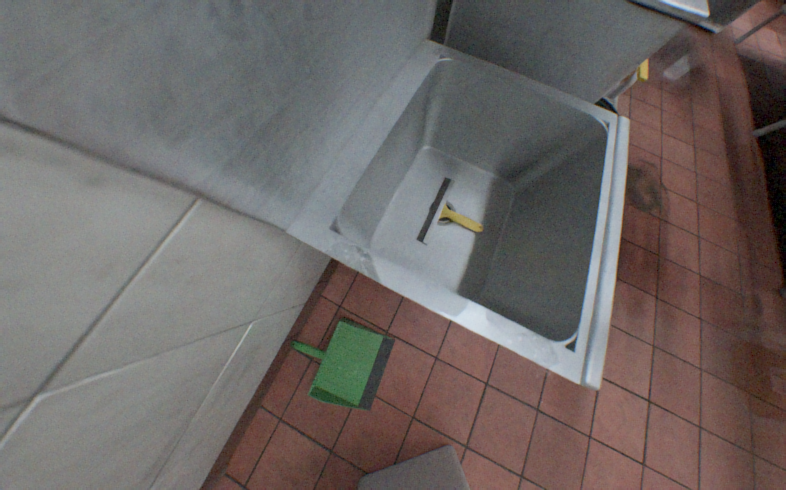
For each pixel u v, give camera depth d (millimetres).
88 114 74
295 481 473
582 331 219
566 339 218
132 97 83
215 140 122
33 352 103
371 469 487
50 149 83
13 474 115
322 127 217
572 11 291
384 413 525
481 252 507
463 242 513
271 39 125
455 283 482
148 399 186
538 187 451
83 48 67
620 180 278
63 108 68
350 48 198
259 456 487
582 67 344
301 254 367
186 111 102
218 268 202
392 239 509
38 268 94
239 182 152
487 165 553
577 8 286
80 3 63
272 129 159
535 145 424
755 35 1181
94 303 120
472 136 487
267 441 497
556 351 212
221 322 240
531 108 360
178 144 106
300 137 193
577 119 338
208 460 367
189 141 110
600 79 347
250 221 216
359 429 512
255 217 185
